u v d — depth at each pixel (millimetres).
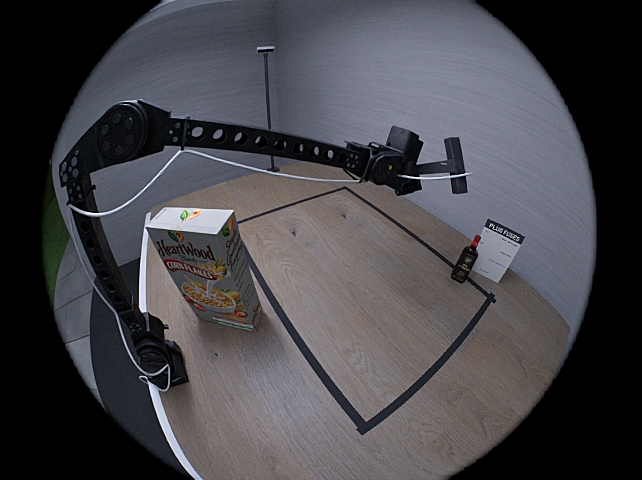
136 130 158
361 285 662
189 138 215
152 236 376
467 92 649
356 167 372
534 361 356
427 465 231
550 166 464
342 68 1150
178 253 391
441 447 264
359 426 345
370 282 670
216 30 1244
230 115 1803
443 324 534
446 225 900
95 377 760
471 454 205
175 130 201
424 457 254
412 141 394
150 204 1753
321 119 1531
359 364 467
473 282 641
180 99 1455
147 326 313
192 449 257
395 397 392
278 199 1066
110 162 154
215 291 447
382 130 1125
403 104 942
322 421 359
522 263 679
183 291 478
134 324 283
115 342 1113
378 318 569
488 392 345
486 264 636
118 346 1096
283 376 444
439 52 648
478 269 666
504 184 674
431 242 812
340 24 972
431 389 394
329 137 1538
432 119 850
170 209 409
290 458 284
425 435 302
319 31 1131
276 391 413
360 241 822
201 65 1384
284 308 599
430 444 280
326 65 1244
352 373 450
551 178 475
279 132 277
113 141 146
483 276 658
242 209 1002
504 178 666
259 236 848
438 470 204
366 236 845
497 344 449
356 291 645
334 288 655
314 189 1142
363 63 1010
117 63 849
